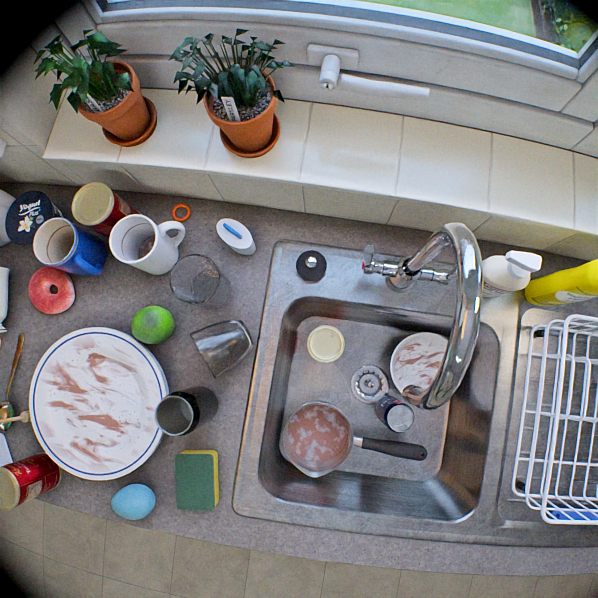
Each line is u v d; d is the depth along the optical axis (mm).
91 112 431
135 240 603
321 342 681
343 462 697
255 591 1423
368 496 655
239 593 1421
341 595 1425
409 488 716
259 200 622
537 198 503
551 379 622
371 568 1439
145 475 595
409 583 1433
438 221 598
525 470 606
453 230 344
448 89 453
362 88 410
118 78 371
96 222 522
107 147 505
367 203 572
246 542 586
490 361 642
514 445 610
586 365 600
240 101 423
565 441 611
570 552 587
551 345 628
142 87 518
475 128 516
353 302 627
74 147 505
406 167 505
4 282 590
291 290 626
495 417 608
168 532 586
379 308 638
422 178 504
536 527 590
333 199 576
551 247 620
